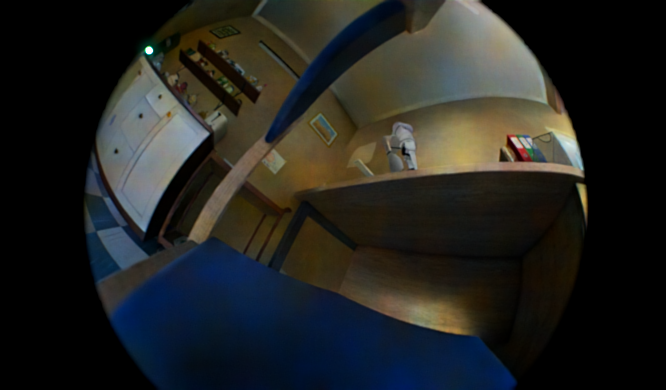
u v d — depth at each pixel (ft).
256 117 3.817
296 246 4.866
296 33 3.413
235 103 2.754
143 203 0.867
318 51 4.474
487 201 0.613
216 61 1.811
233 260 0.498
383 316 0.718
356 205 1.490
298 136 5.179
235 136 3.385
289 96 0.465
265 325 0.194
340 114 7.131
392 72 4.505
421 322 1.252
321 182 6.099
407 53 3.234
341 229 2.374
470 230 0.941
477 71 1.853
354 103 7.058
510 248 0.721
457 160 2.663
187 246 0.374
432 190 0.847
